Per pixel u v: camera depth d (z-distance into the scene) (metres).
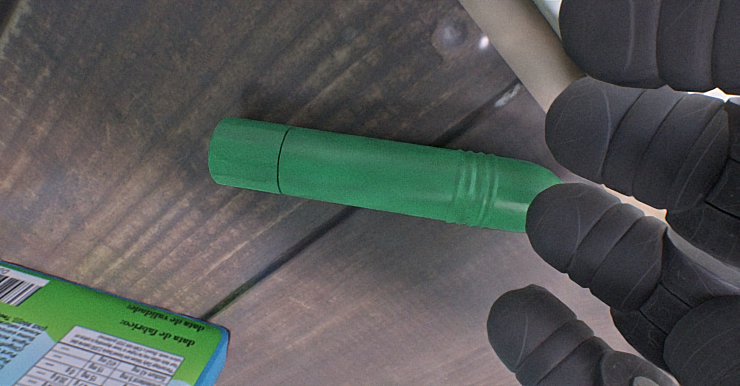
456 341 0.172
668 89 0.063
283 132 0.124
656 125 0.061
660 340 0.073
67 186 0.165
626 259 0.076
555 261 0.087
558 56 0.119
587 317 0.156
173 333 0.180
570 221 0.083
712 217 0.057
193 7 0.126
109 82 0.141
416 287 0.162
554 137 0.072
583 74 0.120
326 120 0.136
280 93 0.134
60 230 0.177
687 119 0.058
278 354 0.192
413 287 0.162
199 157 0.150
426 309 0.166
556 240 0.084
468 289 0.158
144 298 0.189
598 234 0.080
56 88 0.146
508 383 0.178
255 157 0.121
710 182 0.057
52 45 0.138
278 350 0.191
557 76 0.121
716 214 0.056
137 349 0.170
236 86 0.135
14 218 0.178
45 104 0.149
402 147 0.122
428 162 0.118
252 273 0.172
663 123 0.060
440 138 0.133
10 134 0.158
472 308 0.162
